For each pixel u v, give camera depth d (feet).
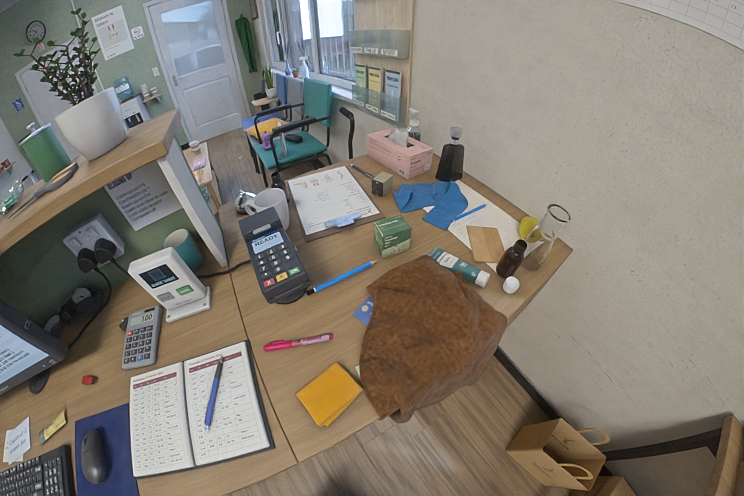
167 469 0.807
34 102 3.951
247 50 8.444
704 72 0.536
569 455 2.190
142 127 1.342
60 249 1.170
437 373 1.291
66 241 1.114
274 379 1.279
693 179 0.853
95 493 0.583
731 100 0.460
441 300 1.496
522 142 1.992
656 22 0.629
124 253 1.607
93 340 1.285
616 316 1.689
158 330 1.407
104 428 0.878
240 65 8.981
